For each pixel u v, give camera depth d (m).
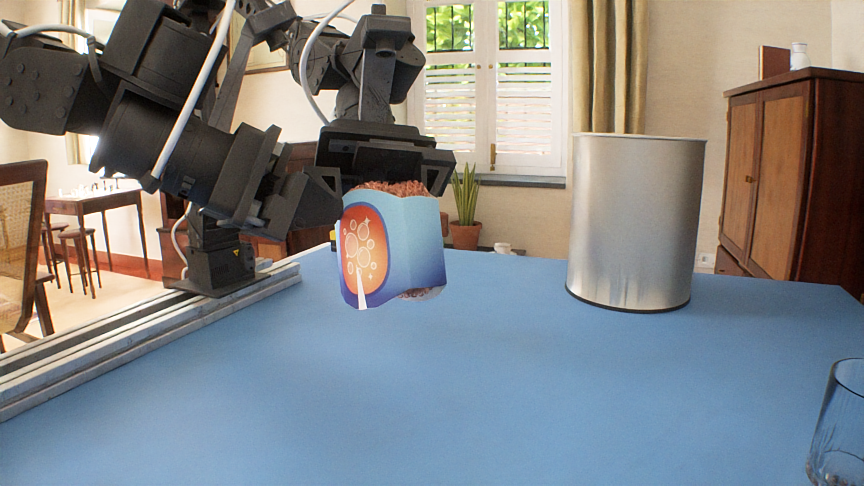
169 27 0.263
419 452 0.458
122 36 0.260
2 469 0.359
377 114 0.436
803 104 1.128
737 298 0.843
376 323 0.783
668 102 2.146
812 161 1.115
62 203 2.878
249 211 0.301
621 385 0.568
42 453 0.398
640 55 2.017
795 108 1.201
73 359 0.533
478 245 2.654
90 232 3.028
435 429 0.496
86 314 2.698
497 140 2.815
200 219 0.772
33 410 0.470
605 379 0.586
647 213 0.759
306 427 0.496
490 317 0.803
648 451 0.436
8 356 0.520
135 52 0.264
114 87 0.305
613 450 0.444
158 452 0.431
